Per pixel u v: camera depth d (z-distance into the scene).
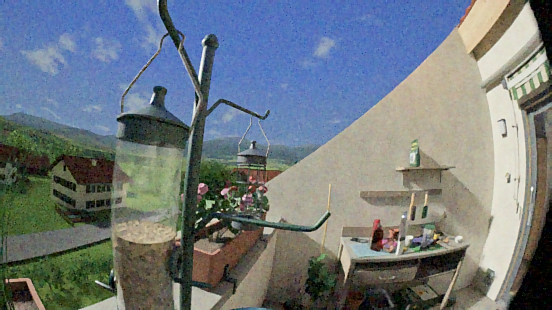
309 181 1.738
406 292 0.880
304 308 1.399
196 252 0.569
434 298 0.596
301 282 1.533
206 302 0.470
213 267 0.549
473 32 0.801
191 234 0.311
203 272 0.549
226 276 0.626
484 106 0.900
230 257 0.685
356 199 1.522
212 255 0.548
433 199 1.154
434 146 1.244
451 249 0.625
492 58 0.630
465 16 0.857
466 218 0.868
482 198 0.781
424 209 1.164
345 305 1.119
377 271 0.898
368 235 1.364
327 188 1.656
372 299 1.030
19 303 0.093
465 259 0.708
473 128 0.991
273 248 1.624
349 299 1.062
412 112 1.407
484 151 0.863
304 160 1.796
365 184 1.514
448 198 1.061
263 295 1.413
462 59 1.097
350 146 1.640
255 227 0.413
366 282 0.908
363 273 0.940
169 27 0.173
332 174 1.663
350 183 1.577
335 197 1.609
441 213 1.070
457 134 1.111
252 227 0.410
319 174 1.713
